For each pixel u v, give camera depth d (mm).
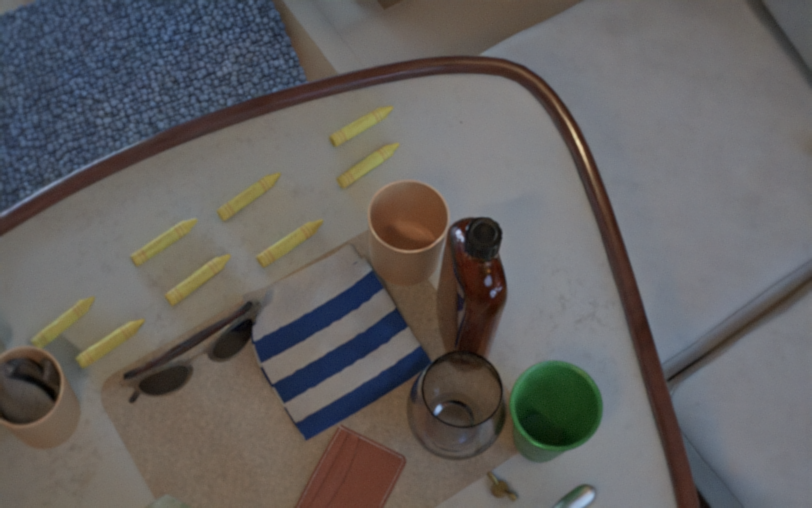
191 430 1046
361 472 1033
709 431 1370
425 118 1221
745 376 1401
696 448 1377
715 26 1649
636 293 1127
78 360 1059
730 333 1492
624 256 1145
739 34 1649
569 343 1111
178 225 1131
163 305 1106
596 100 1577
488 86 1245
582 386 992
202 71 2067
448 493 1033
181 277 1121
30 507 1004
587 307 1130
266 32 2118
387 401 1071
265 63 2080
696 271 1465
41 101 2034
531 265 1148
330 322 1099
